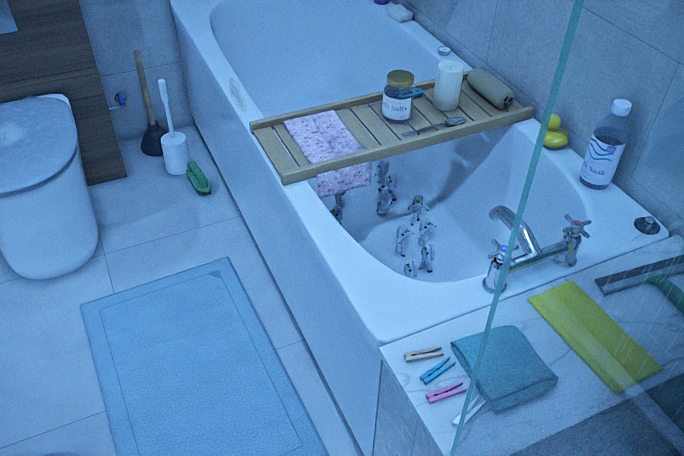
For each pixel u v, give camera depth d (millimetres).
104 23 2249
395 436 1246
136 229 2185
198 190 2299
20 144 1769
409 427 1152
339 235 1369
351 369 1410
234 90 1810
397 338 1169
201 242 2142
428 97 1772
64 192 1805
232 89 1816
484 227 1926
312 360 1793
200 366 1762
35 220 1797
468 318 1204
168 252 2104
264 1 2359
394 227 2029
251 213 1996
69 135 1813
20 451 1579
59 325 1873
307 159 1549
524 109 1695
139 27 2311
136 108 2510
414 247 1961
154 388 1708
